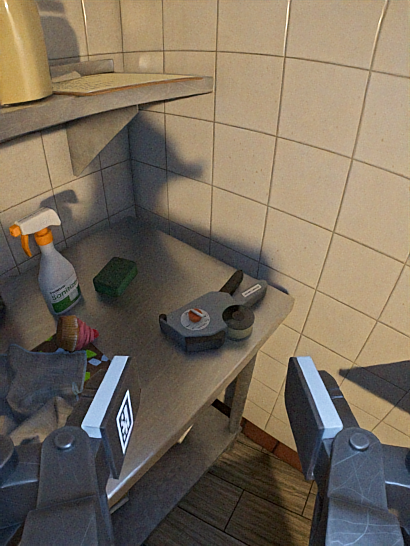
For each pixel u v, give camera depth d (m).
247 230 0.736
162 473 0.951
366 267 0.579
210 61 0.566
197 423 1.104
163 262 0.771
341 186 0.536
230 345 0.582
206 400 0.495
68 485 0.055
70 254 0.789
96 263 0.762
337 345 0.721
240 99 0.574
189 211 0.832
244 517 1.021
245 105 0.575
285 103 0.522
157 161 0.815
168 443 0.443
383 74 0.392
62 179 0.736
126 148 0.854
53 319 0.614
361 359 0.691
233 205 0.726
